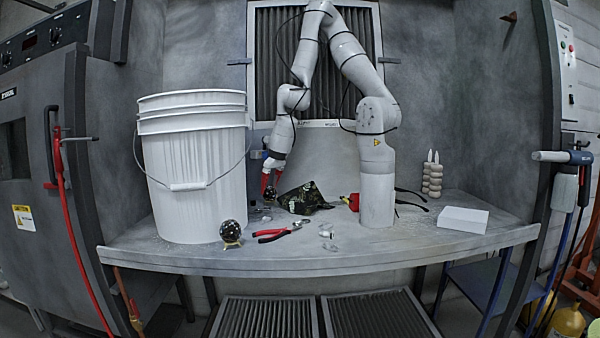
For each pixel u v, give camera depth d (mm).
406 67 907
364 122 637
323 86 950
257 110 947
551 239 1333
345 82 934
